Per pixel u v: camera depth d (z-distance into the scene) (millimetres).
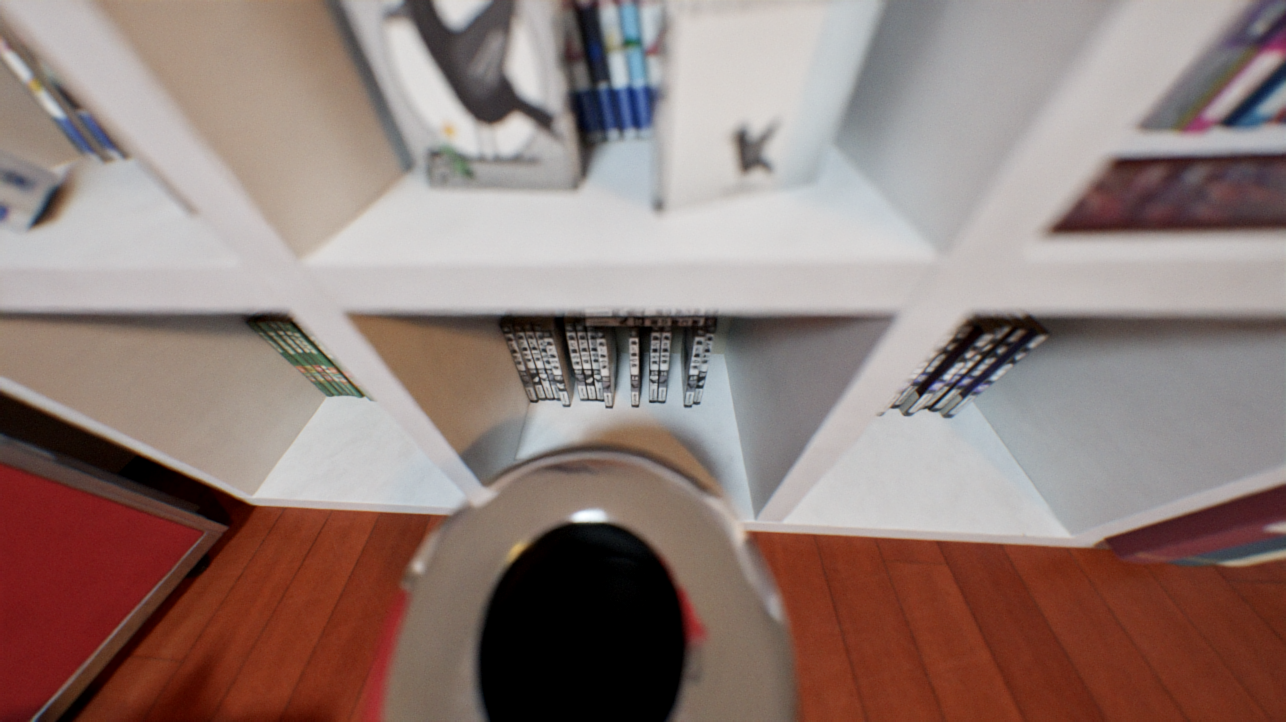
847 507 460
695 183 203
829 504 463
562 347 521
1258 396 296
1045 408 453
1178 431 340
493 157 229
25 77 287
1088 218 178
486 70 195
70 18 125
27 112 321
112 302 230
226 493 507
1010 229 158
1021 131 135
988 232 159
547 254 189
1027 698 361
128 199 273
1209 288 174
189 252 211
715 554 221
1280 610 397
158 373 410
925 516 448
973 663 381
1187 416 335
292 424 567
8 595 335
